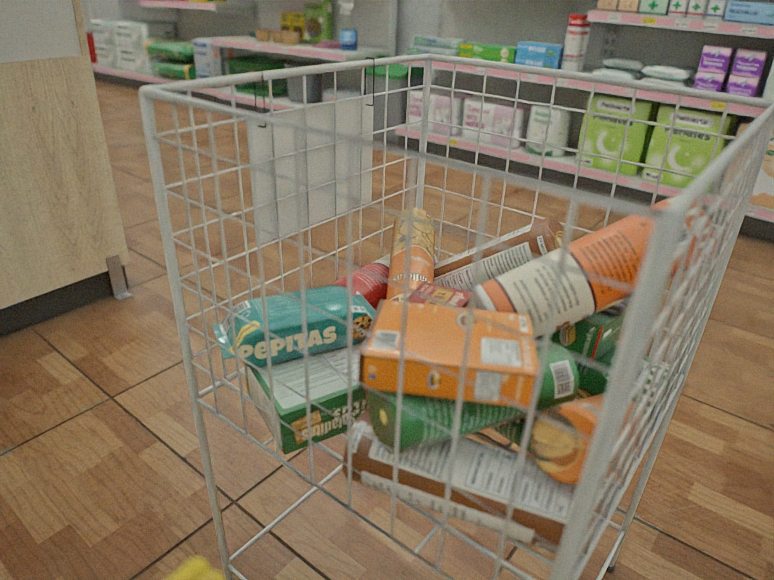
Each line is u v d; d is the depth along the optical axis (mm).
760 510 1034
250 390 633
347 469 508
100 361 1376
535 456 439
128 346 1437
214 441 1154
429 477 478
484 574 909
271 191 647
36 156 1354
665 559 940
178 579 258
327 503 1027
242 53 4238
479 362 430
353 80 3664
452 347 449
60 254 1483
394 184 2672
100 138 1466
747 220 2233
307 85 3574
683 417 1267
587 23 2424
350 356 433
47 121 1348
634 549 957
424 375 433
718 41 2335
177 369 1362
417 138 3079
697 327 644
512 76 2613
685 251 338
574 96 2812
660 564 931
